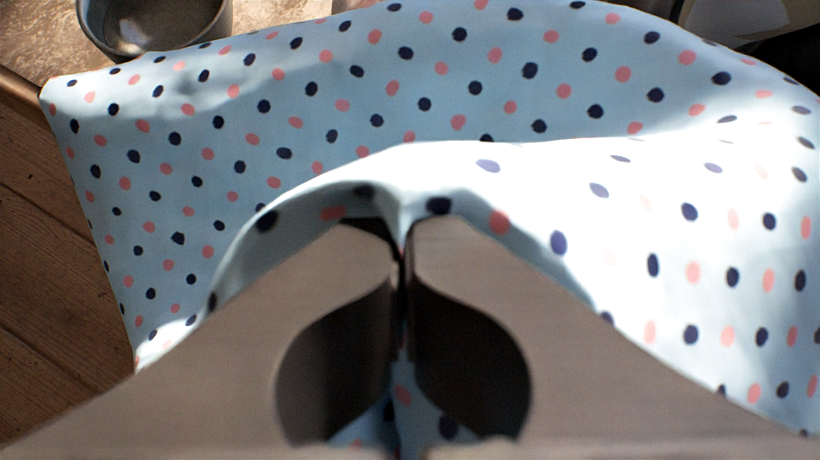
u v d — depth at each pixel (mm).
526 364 84
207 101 267
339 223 119
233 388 80
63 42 344
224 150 271
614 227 137
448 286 100
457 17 242
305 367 94
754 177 165
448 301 98
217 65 267
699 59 220
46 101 286
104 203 288
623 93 228
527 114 241
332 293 99
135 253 293
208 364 84
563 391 79
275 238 127
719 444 59
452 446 59
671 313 145
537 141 239
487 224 126
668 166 157
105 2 316
